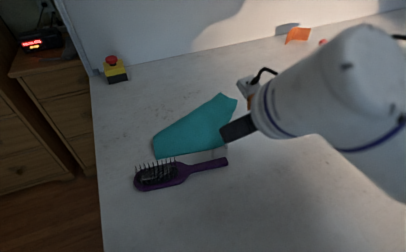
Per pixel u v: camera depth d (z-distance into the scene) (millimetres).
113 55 763
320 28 1069
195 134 575
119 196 481
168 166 501
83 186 1473
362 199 463
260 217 442
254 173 513
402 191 263
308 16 1027
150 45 842
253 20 934
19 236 1259
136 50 835
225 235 420
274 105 292
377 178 271
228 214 448
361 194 471
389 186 269
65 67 983
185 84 769
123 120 649
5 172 1284
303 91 243
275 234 419
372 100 200
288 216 442
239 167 525
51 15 1249
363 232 417
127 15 744
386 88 208
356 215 440
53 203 1394
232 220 439
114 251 405
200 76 802
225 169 522
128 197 479
